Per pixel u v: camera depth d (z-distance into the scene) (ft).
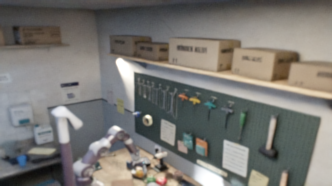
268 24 5.038
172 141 8.037
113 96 10.439
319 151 4.851
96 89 10.981
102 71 10.670
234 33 5.647
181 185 7.455
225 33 5.819
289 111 5.029
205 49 5.311
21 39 8.000
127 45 7.457
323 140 4.754
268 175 5.709
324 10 4.281
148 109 8.637
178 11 6.743
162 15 7.230
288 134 5.149
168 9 7.001
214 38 5.883
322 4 4.284
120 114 10.334
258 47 5.052
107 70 10.331
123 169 8.231
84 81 10.551
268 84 4.368
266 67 4.410
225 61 5.336
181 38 5.748
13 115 8.948
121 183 7.457
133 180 7.663
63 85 10.071
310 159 5.013
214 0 5.507
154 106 8.343
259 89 5.497
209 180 7.293
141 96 8.777
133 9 8.165
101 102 11.307
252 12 5.229
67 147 4.285
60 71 9.850
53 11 9.098
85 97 10.782
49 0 6.061
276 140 5.375
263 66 4.453
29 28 8.039
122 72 9.509
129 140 5.966
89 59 10.408
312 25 4.465
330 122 4.596
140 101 8.892
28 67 9.135
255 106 5.568
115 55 7.895
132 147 6.114
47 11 8.983
